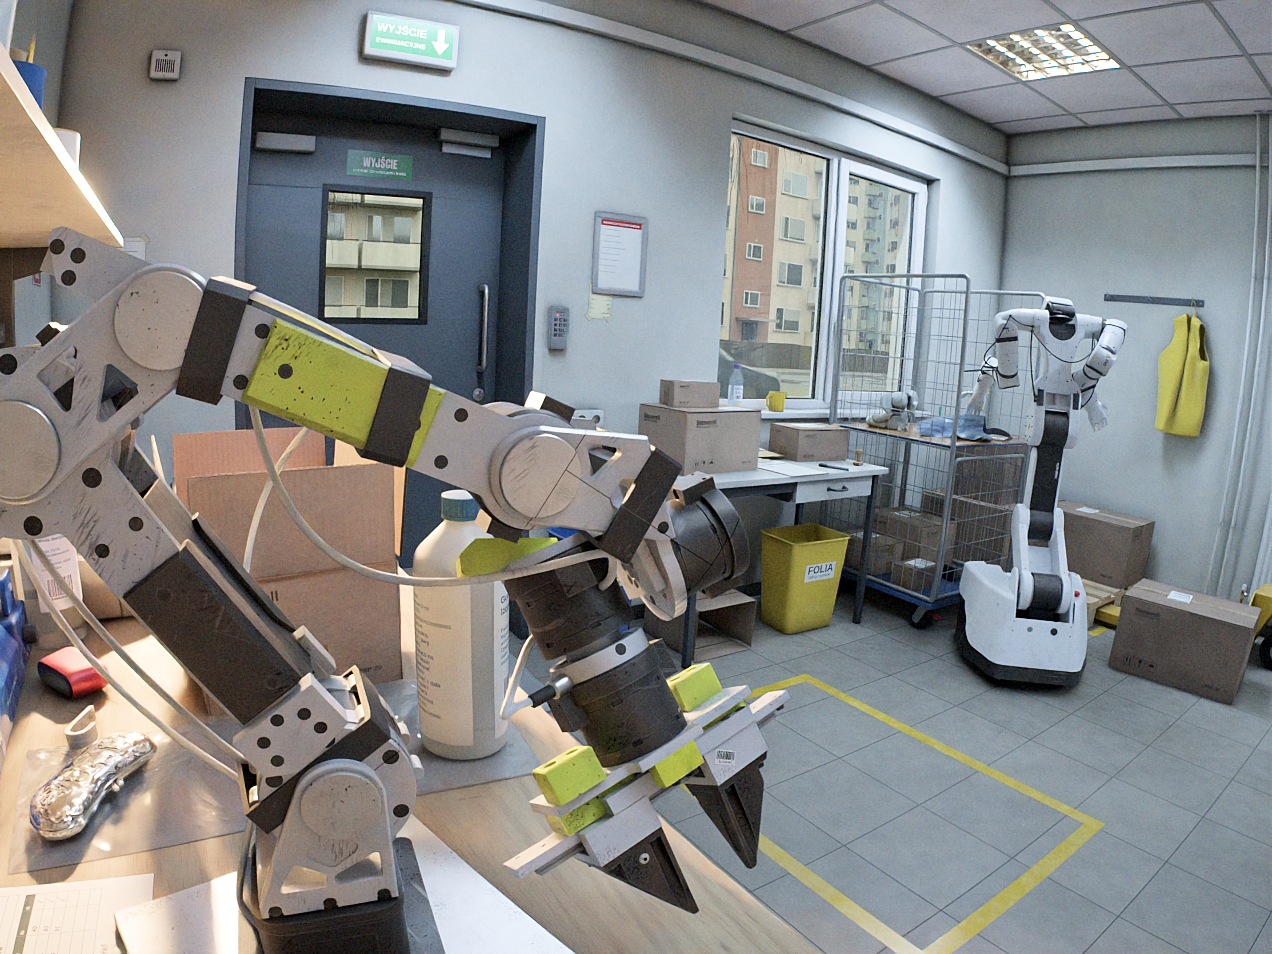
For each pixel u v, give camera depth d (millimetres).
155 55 1897
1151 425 3872
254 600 362
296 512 379
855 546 3724
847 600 3855
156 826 511
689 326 3305
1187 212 3535
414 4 2343
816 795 2122
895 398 3651
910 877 1747
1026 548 2933
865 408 4211
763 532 3400
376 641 793
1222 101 3054
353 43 2266
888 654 3176
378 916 367
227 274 2229
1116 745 2371
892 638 3358
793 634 3372
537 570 390
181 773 587
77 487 274
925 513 4061
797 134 3494
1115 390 4040
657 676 418
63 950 365
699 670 463
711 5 2989
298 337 302
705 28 3019
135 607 291
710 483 447
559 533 3078
